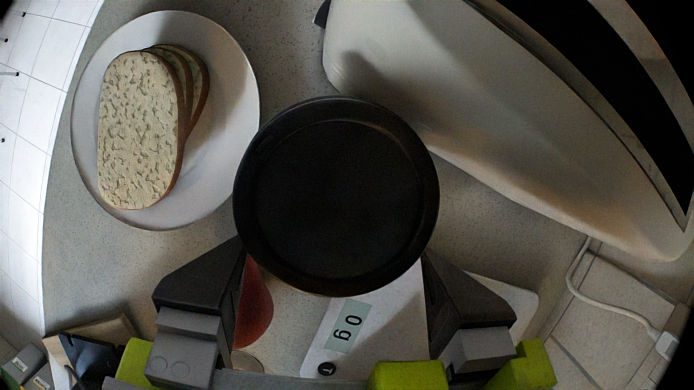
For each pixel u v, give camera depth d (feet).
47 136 3.635
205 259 0.434
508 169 0.472
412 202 0.455
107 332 0.989
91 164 0.851
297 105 0.450
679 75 0.349
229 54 0.802
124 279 0.989
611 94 0.403
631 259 0.785
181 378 0.288
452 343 0.377
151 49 0.728
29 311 4.298
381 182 0.448
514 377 0.309
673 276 0.570
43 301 1.011
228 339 0.391
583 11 0.287
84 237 0.952
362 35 0.355
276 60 0.861
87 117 0.821
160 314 0.336
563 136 0.302
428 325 0.465
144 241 0.961
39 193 3.815
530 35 0.274
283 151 0.435
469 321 0.365
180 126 0.747
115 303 1.010
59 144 0.877
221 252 0.459
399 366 0.305
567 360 0.883
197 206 0.888
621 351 0.665
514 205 0.971
